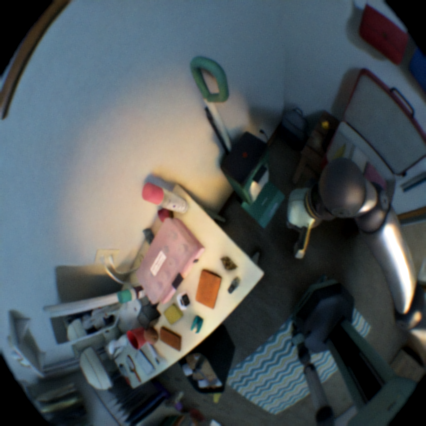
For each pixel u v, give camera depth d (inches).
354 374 9.05
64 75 3.62
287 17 11.99
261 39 15.68
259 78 23.19
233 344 42.71
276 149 48.19
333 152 24.66
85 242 14.78
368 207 4.78
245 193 29.40
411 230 20.08
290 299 40.03
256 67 20.42
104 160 12.45
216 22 9.91
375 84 8.05
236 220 50.15
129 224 21.15
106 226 17.22
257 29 13.54
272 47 18.52
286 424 24.44
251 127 33.40
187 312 20.72
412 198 12.16
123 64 7.71
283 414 27.72
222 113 23.13
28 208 5.24
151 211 24.04
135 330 21.01
